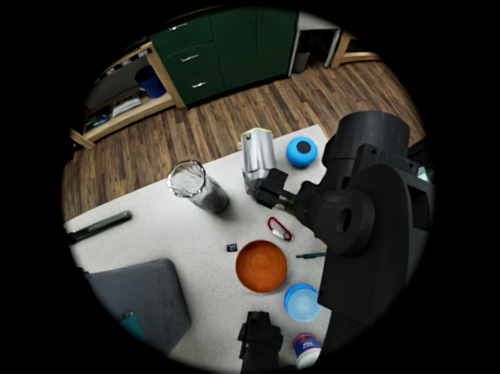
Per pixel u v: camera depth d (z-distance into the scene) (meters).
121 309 0.211
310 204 0.165
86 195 1.473
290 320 0.380
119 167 1.527
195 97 1.513
